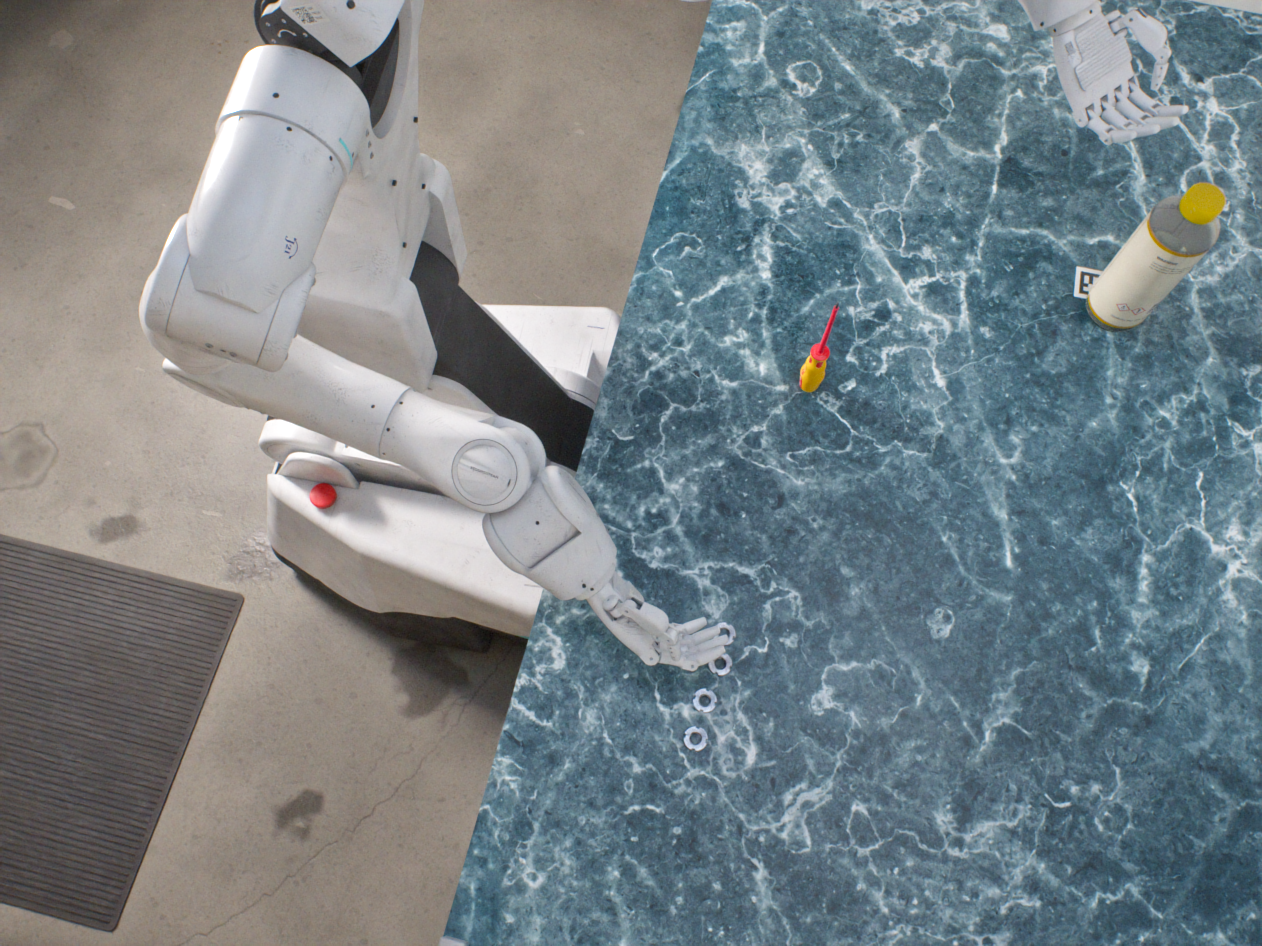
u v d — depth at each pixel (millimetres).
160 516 1983
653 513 1222
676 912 1073
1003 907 1077
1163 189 1387
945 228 1362
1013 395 1280
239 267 744
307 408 1009
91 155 2267
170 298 750
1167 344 1306
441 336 1261
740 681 1155
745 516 1222
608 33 2397
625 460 1245
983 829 1103
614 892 1079
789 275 1336
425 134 2294
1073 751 1132
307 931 1735
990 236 1359
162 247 2189
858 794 1115
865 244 1353
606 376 1283
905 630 1177
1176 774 1125
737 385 1281
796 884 1083
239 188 741
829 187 1383
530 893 1078
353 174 858
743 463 1245
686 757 1126
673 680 1155
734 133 1412
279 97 762
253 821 1794
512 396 1419
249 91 765
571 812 1106
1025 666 1164
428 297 1222
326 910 1746
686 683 1154
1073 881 1086
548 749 1128
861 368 1290
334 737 1844
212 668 1880
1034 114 1427
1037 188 1385
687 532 1215
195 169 2257
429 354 1220
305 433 1540
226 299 756
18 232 2198
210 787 1813
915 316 1317
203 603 1920
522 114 2316
